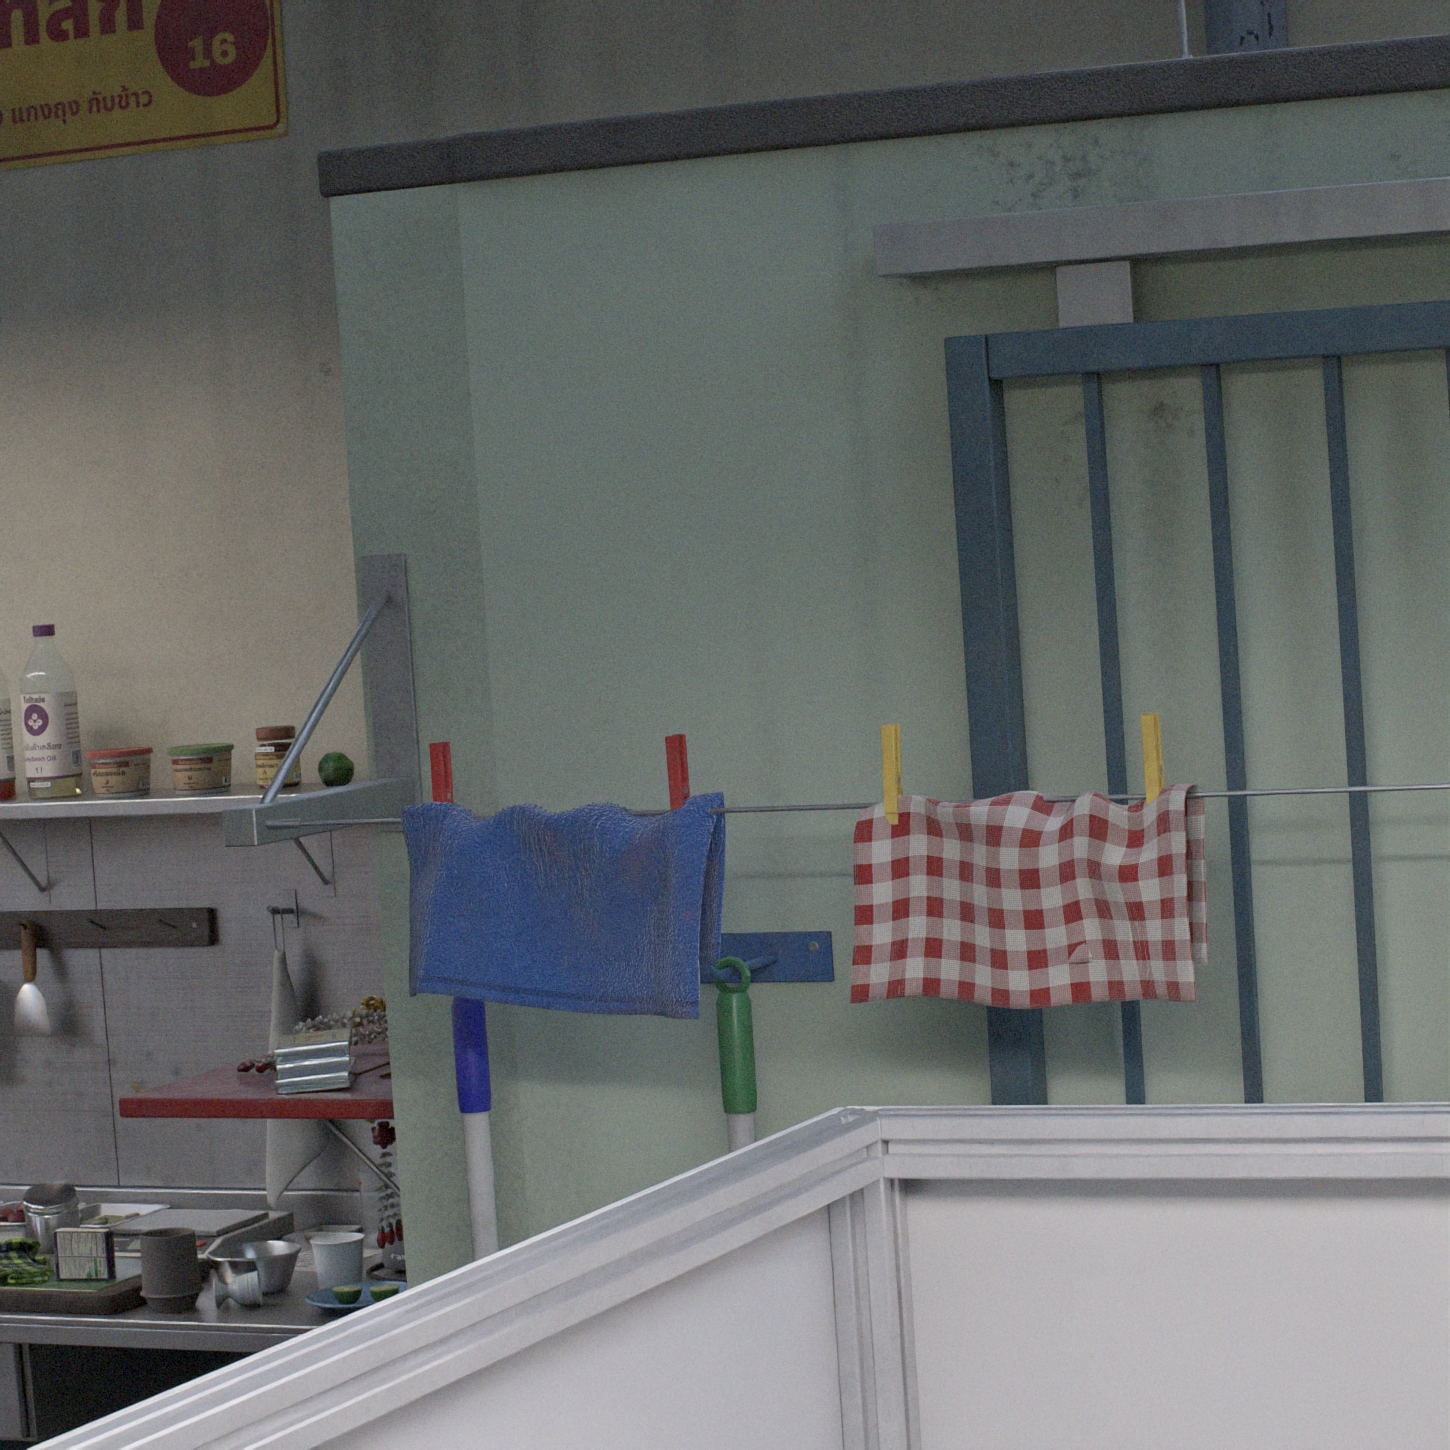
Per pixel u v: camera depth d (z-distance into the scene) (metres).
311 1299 5.893
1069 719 3.256
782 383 3.332
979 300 3.259
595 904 3.144
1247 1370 2.649
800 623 3.342
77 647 6.673
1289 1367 2.638
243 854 6.574
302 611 6.501
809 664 3.341
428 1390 2.128
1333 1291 2.622
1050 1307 2.701
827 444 3.320
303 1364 2.028
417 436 3.467
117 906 6.676
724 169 3.338
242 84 6.471
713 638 3.373
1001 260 3.179
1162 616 3.219
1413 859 3.153
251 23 6.457
